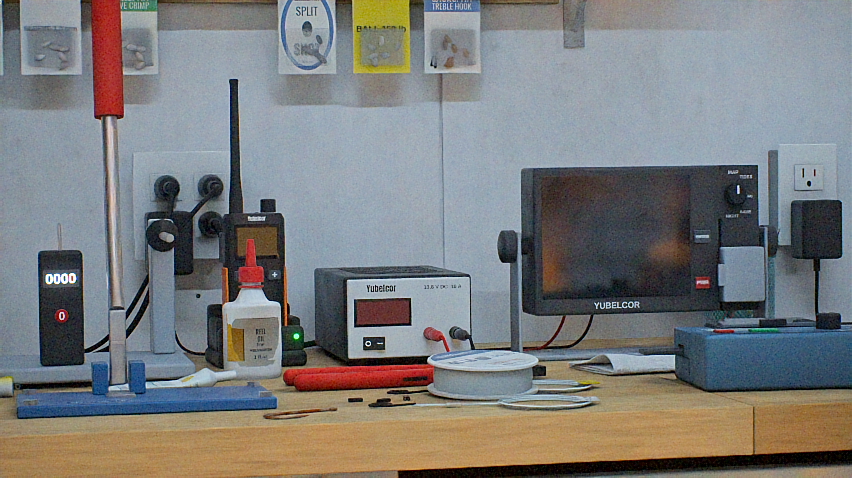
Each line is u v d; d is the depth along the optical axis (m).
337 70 2.208
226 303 1.887
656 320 2.291
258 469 1.547
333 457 1.559
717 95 2.299
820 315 1.756
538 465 2.167
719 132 2.300
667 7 2.283
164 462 1.532
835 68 2.327
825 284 2.332
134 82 2.163
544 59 2.256
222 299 2.035
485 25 2.241
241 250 2.010
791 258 2.323
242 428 1.543
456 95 2.236
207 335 2.056
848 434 1.646
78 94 2.151
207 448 1.538
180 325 2.180
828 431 1.642
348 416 1.594
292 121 2.199
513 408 1.631
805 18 2.318
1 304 2.141
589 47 2.266
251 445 1.545
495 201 2.249
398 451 1.569
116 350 1.692
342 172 2.212
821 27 2.322
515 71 2.249
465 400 1.692
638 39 2.277
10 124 2.138
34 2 2.086
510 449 1.587
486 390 1.693
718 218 2.060
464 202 2.241
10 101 2.137
